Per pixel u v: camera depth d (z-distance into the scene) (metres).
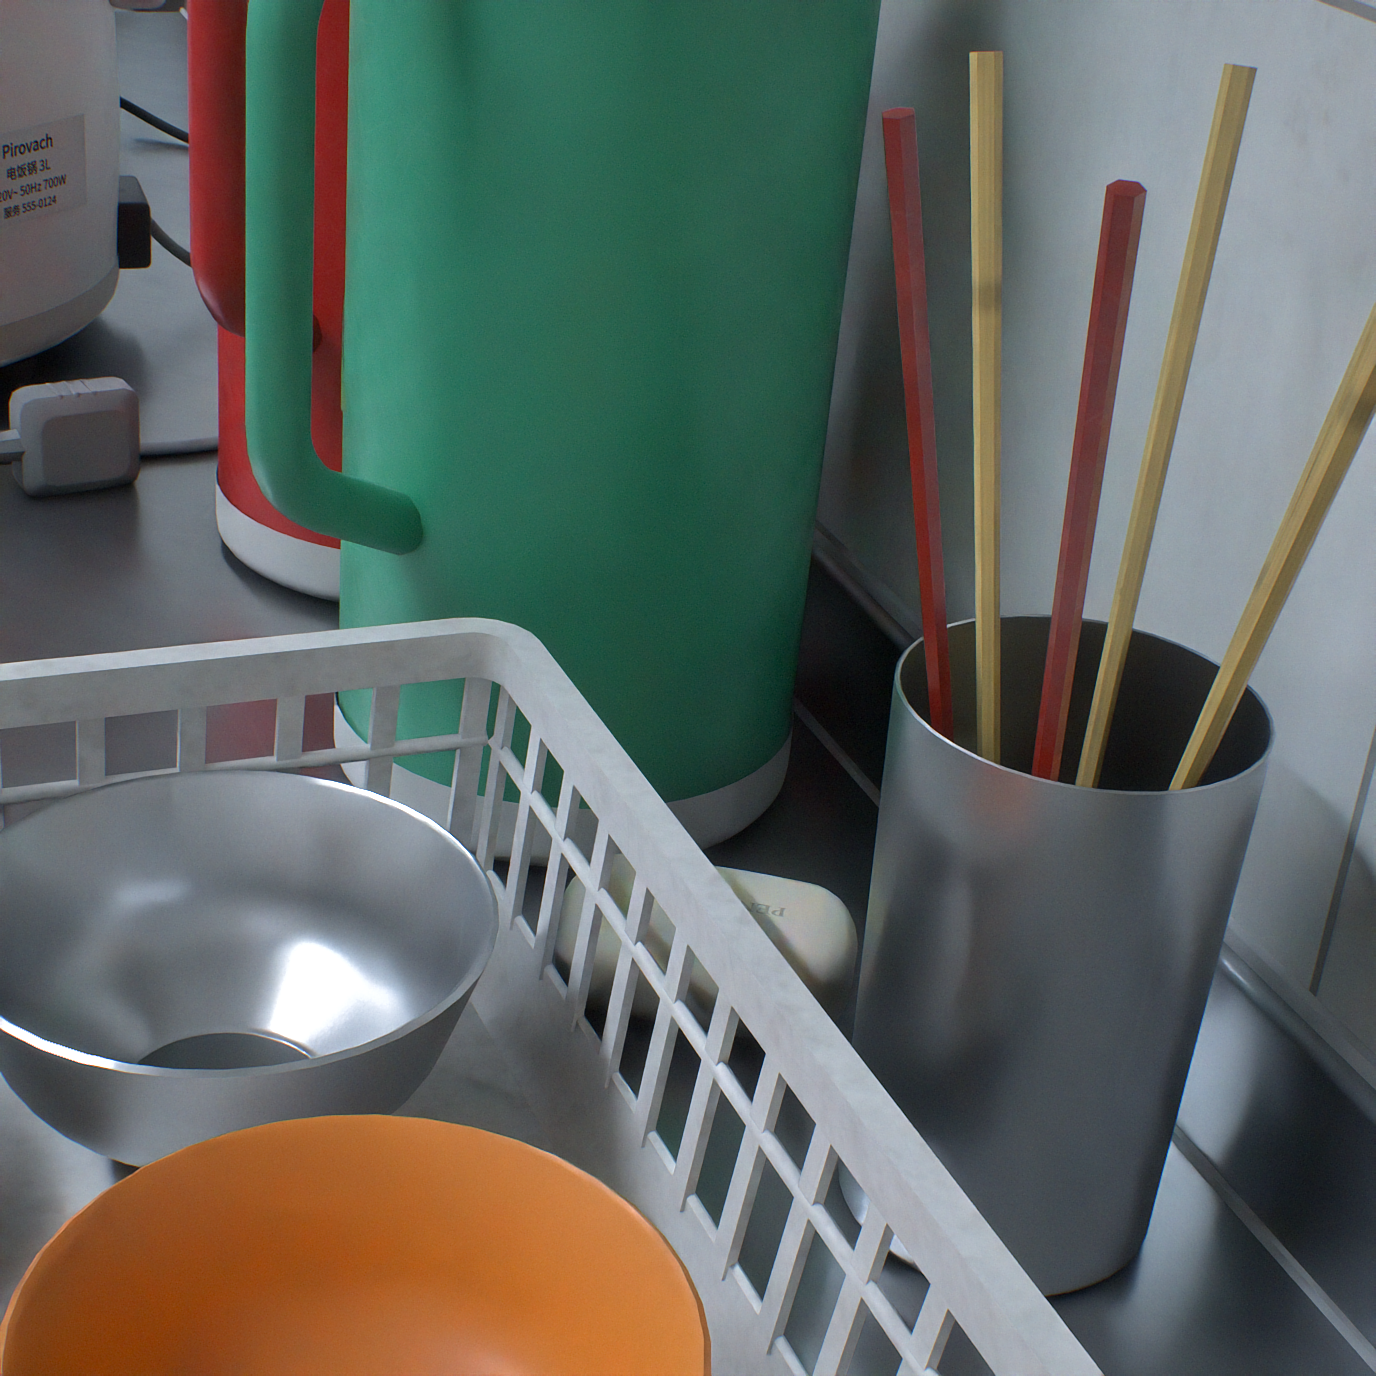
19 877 0.510
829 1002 0.560
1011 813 0.440
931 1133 0.481
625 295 0.551
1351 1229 0.491
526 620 0.591
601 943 0.559
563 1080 0.533
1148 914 0.448
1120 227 0.369
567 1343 0.423
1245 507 0.517
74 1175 0.499
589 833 0.619
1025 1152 0.474
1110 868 0.441
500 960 0.568
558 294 0.551
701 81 0.531
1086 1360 0.357
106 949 0.528
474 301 0.558
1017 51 0.586
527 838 0.554
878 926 0.481
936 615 0.446
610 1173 0.508
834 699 0.700
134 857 0.533
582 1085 0.523
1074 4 0.560
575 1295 0.423
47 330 0.897
